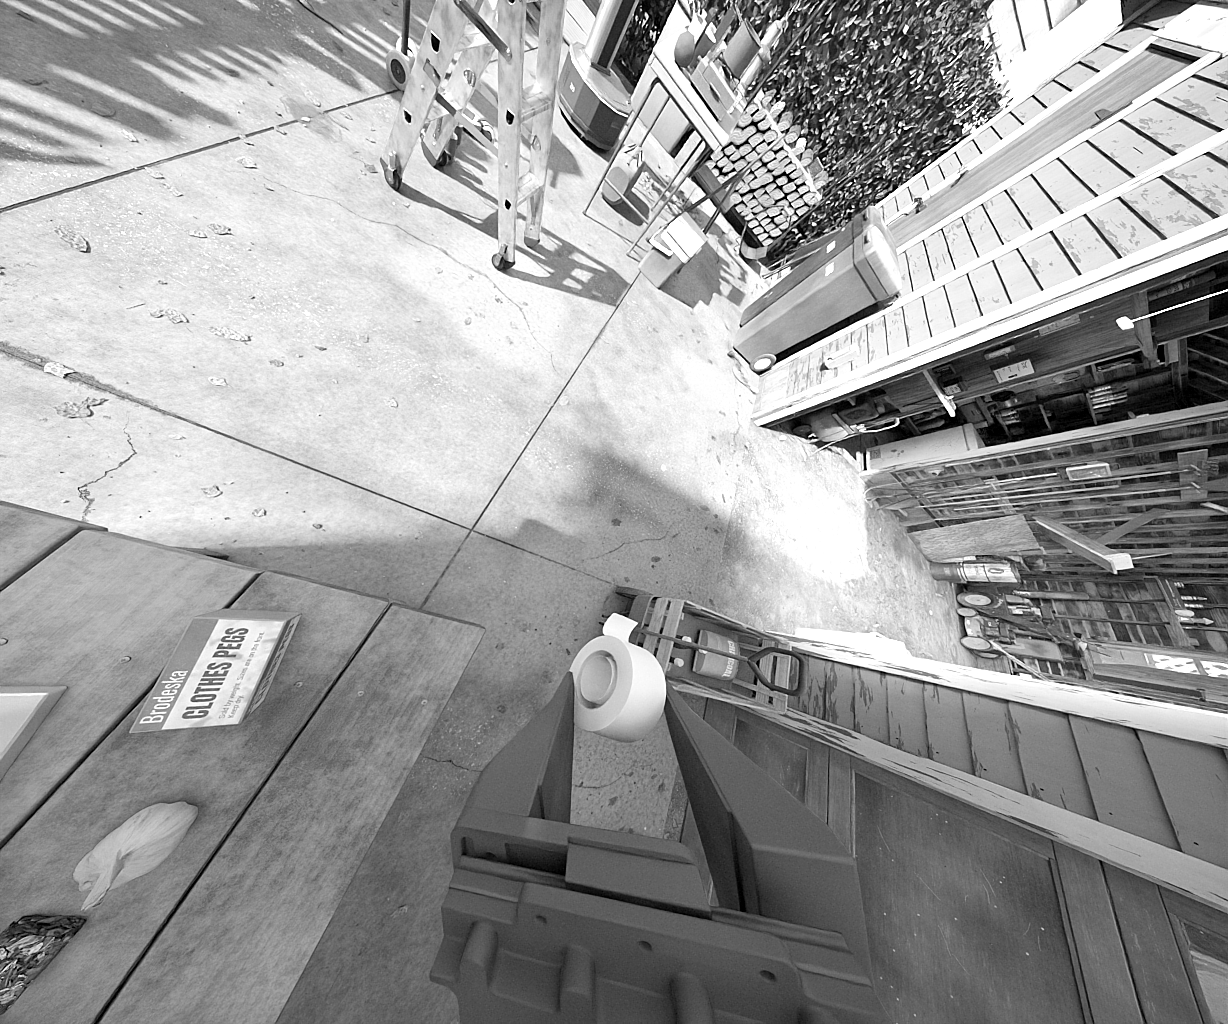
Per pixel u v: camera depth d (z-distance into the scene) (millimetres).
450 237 1486
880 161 2882
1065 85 2089
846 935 60
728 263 3085
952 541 4054
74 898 229
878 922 935
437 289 1393
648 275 2258
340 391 1111
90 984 225
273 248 1099
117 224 909
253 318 1027
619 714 115
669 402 2100
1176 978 640
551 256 1813
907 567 3926
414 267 1358
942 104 2535
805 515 2777
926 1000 820
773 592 2256
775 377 2716
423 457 1209
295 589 327
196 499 873
